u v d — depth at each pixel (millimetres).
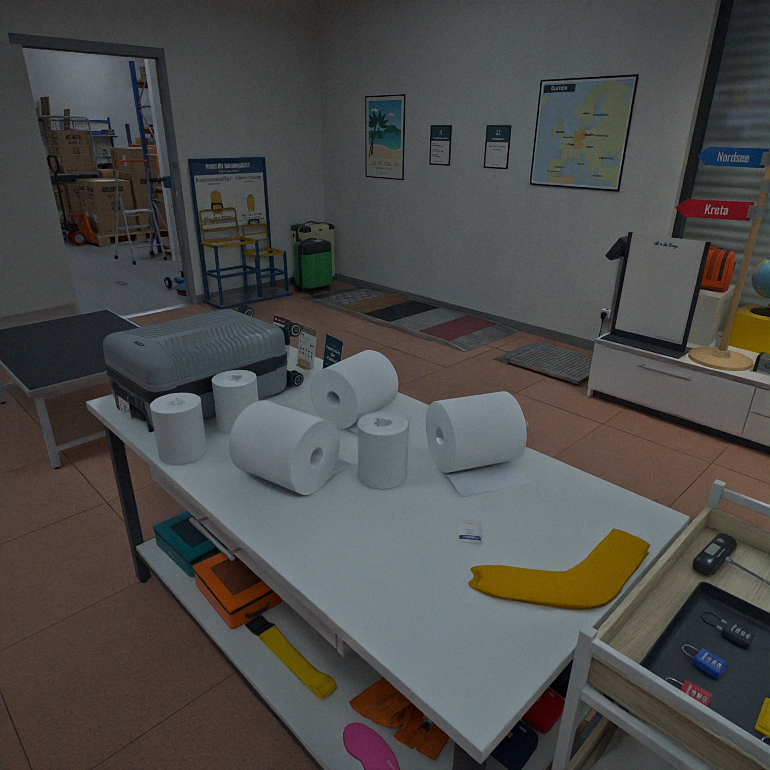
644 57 3668
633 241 3338
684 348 3296
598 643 828
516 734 1380
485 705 890
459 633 1017
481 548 1225
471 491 1414
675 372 3244
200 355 1663
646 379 3377
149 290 6054
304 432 1320
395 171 5442
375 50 5214
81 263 7232
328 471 1442
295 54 5562
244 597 1748
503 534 1269
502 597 1091
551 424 3357
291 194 6001
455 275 5277
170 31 4731
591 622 1043
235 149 5426
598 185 4102
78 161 8537
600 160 4042
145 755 1565
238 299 5633
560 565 1179
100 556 2291
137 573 2140
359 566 1172
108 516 2527
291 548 1220
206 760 1554
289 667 1606
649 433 3266
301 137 5881
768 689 859
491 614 1058
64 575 2192
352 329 4927
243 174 5517
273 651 1654
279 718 1505
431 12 4689
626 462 2977
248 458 1376
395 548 1223
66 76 10157
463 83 4660
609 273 4229
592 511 1348
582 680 862
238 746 1590
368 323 5084
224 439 1646
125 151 8276
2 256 4299
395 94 5191
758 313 3340
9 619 1994
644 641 943
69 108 10332
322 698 1516
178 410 1475
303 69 5669
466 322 5036
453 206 5075
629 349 3397
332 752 1396
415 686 920
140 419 1755
